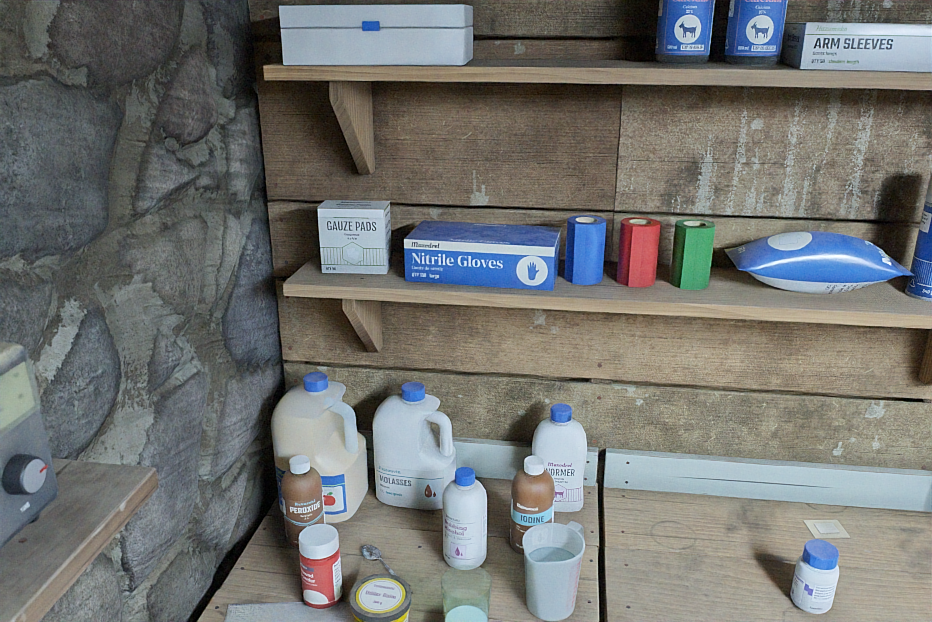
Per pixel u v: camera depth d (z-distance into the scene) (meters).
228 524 1.335
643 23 1.213
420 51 1.085
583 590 1.234
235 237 1.317
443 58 1.086
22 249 0.809
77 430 0.913
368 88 1.284
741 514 1.421
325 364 1.640
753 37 1.063
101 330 0.959
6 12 0.780
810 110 1.222
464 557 1.263
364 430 1.554
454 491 1.240
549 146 1.304
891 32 1.012
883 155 1.231
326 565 1.163
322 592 1.176
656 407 1.454
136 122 1.034
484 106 1.296
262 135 1.372
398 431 1.378
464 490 1.239
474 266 1.219
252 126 1.361
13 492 0.577
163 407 1.126
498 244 1.198
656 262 1.228
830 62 1.037
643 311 1.171
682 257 1.202
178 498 1.161
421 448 1.404
